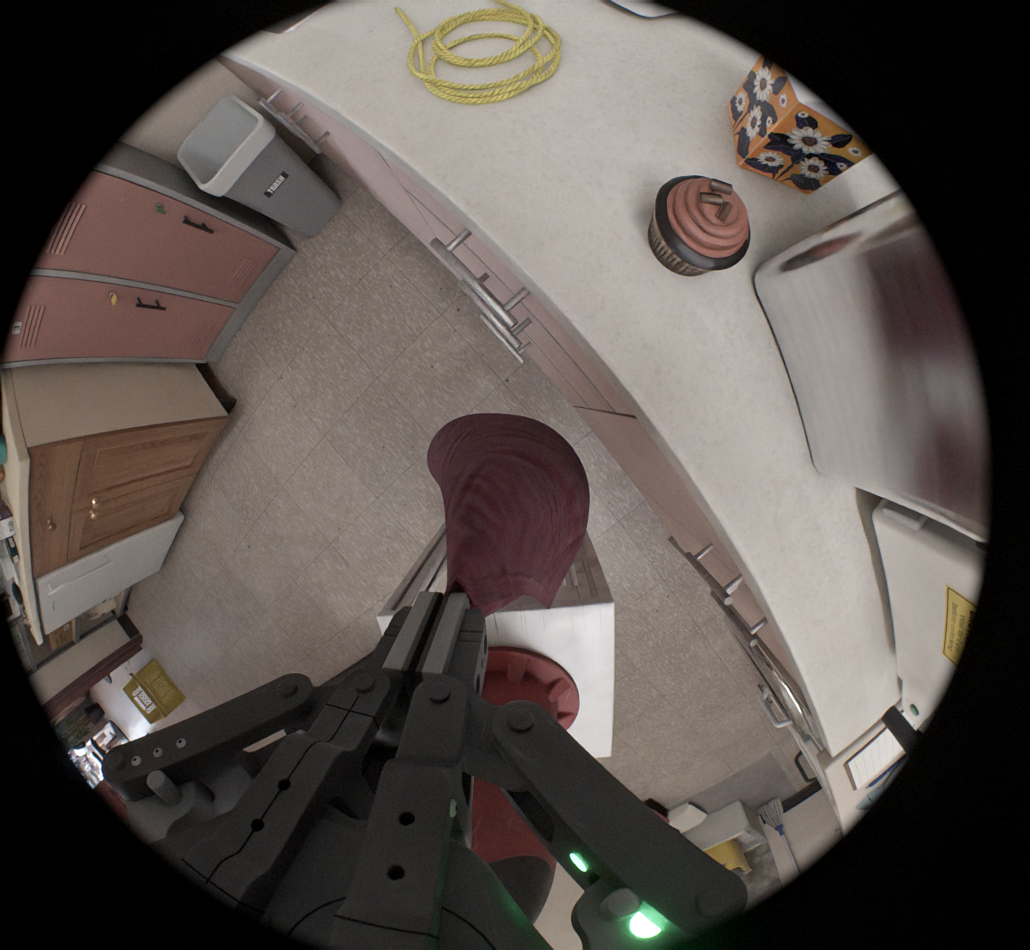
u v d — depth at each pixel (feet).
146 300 2.267
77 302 1.556
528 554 0.541
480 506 0.511
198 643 5.369
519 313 1.730
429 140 0.641
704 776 4.651
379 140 0.652
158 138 1.470
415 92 0.604
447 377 3.671
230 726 0.180
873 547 0.714
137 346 2.558
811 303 0.478
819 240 0.386
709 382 0.702
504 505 0.532
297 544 4.401
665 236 0.550
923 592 0.469
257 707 0.201
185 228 2.043
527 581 0.524
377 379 3.765
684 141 0.565
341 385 3.830
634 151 0.594
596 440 3.628
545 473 0.724
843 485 0.697
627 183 0.619
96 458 2.141
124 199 1.302
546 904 2.492
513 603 1.418
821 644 0.803
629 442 1.756
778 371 0.669
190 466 3.754
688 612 3.939
